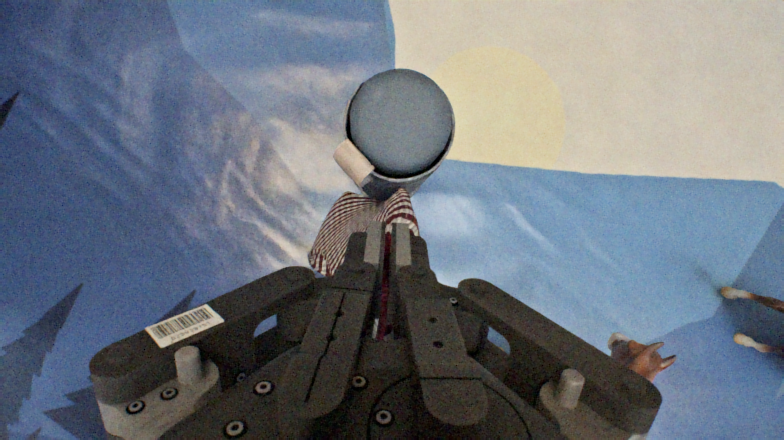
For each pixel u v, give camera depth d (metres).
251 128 0.388
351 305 0.109
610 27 0.410
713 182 0.414
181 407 0.091
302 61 0.392
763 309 0.415
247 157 0.387
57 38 0.379
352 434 0.081
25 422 0.372
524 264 0.401
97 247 0.378
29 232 0.375
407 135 0.210
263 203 0.388
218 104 0.387
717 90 0.416
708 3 0.417
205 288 0.383
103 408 0.091
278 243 0.388
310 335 0.097
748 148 0.417
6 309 0.373
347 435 0.080
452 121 0.229
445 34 0.400
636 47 0.411
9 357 0.372
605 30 0.410
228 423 0.081
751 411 0.413
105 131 0.380
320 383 0.081
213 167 0.385
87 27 0.381
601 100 0.408
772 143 0.418
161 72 0.384
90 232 0.378
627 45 0.411
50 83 0.378
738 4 0.418
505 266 0.400
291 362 0.085
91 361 0.091
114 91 0.381
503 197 0.401
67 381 0.375
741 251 0.415
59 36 0.379
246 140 0.388
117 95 0.381
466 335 0.130
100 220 0.379
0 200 0.374
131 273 0.380
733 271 0.414
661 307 0.409
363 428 0.083
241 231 0.386
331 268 0.264
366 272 0.134
